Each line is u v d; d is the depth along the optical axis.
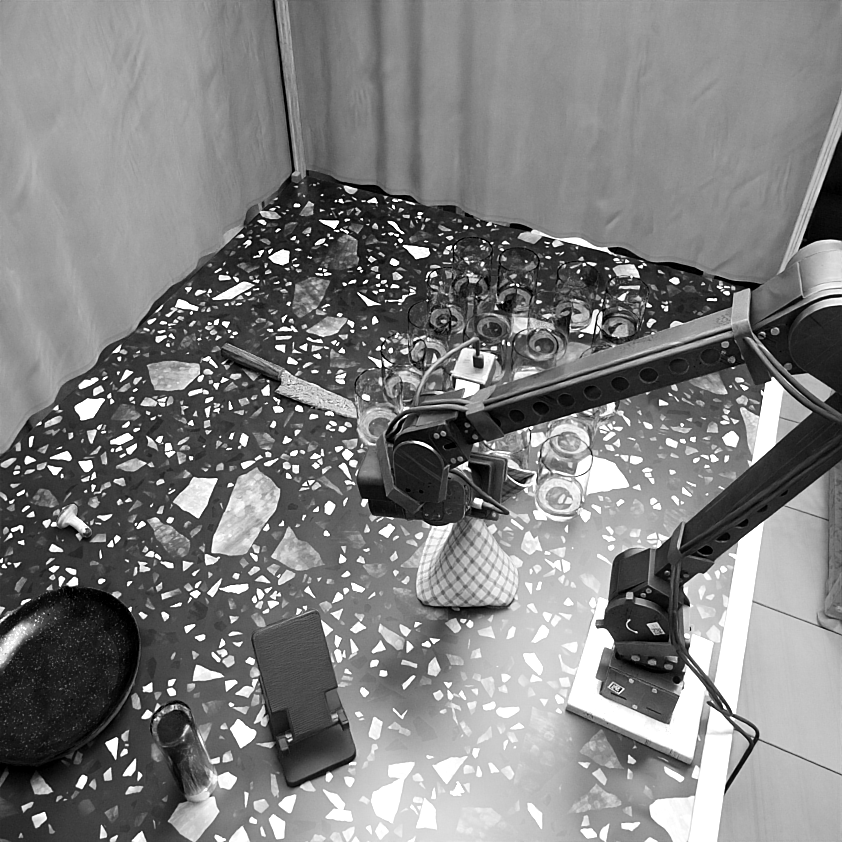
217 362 1.417
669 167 1.491
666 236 1.584
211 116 1.558
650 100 1.451
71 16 1.175
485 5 1.463
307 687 0.882
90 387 1.373
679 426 1.298
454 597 1.048
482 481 0.936
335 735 0.935
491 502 0.885
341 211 1.768
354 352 1.433
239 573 1.106
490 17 1.470
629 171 1.548
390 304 1.531
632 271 1.601
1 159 1.133
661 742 0.920
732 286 1.564
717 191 1.492
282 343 1.452
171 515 1.178
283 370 1.380
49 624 1.044
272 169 1.793
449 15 1.513
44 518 1.176
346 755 0.918
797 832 1.553
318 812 0.886
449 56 1.564
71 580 1.100
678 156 1.472
